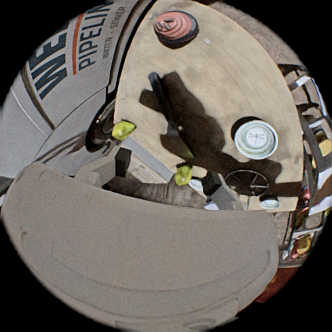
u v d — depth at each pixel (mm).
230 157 258
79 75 253
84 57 187
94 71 311
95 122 804
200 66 124
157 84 180
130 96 261
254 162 216
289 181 158
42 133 258
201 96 175
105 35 147
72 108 379
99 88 461
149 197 3213
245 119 157
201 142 278
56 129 356
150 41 107
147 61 152
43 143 296
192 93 179
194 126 248
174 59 131
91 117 635
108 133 1252
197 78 147
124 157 73
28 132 159
